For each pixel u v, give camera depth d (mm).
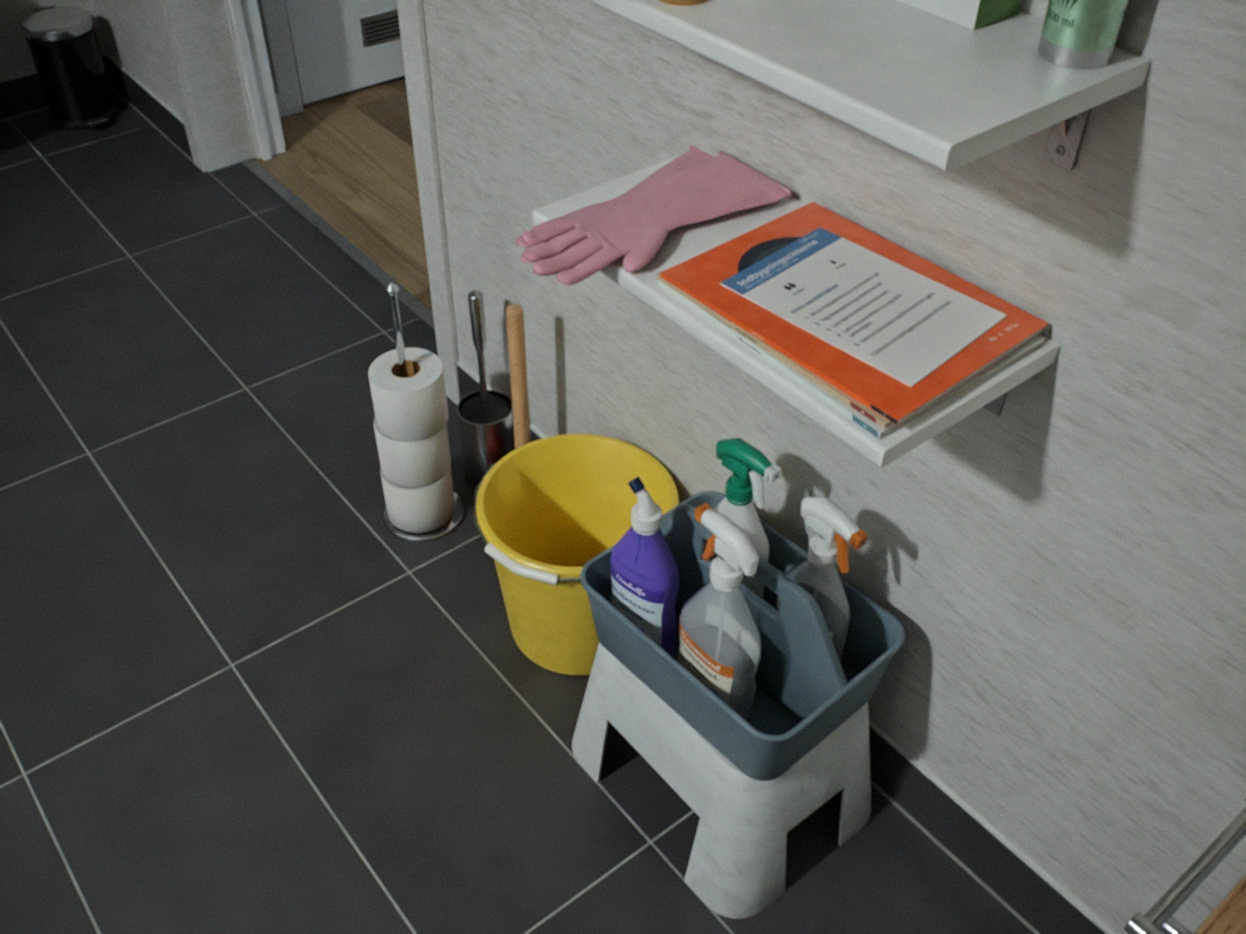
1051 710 1218
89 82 2927
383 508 1935
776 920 1401
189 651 1701
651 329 1529
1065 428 1047
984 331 992
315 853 1460
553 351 1775
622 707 1422
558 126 1502
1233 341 880
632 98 1352
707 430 1523
